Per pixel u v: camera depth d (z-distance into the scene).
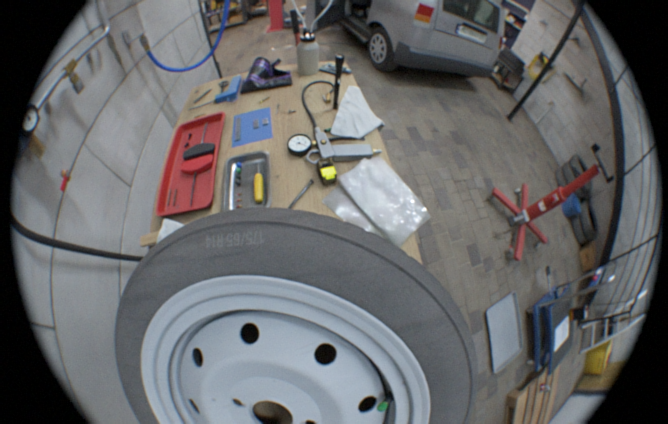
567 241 1.421
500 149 1.788
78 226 0.158
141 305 0.166
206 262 0.202
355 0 1.916
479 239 1.351
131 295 0.166
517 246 1.200
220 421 0.143
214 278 0.200
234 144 0.474
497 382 0.888
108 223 0.253
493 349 1.011
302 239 0.219
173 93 0.514
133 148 0.346
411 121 1.756
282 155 0.468
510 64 2.013
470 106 2.032
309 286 0.208
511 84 2.472
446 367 0.170
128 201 0.332
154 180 0.452
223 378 0.175
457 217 1.407
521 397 0.674
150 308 0.171
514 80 2.356
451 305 0.207
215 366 0.176
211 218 0.228
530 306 1.116
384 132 1.663
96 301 0.168
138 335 0.151
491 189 1.547
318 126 0.510
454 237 1.344
